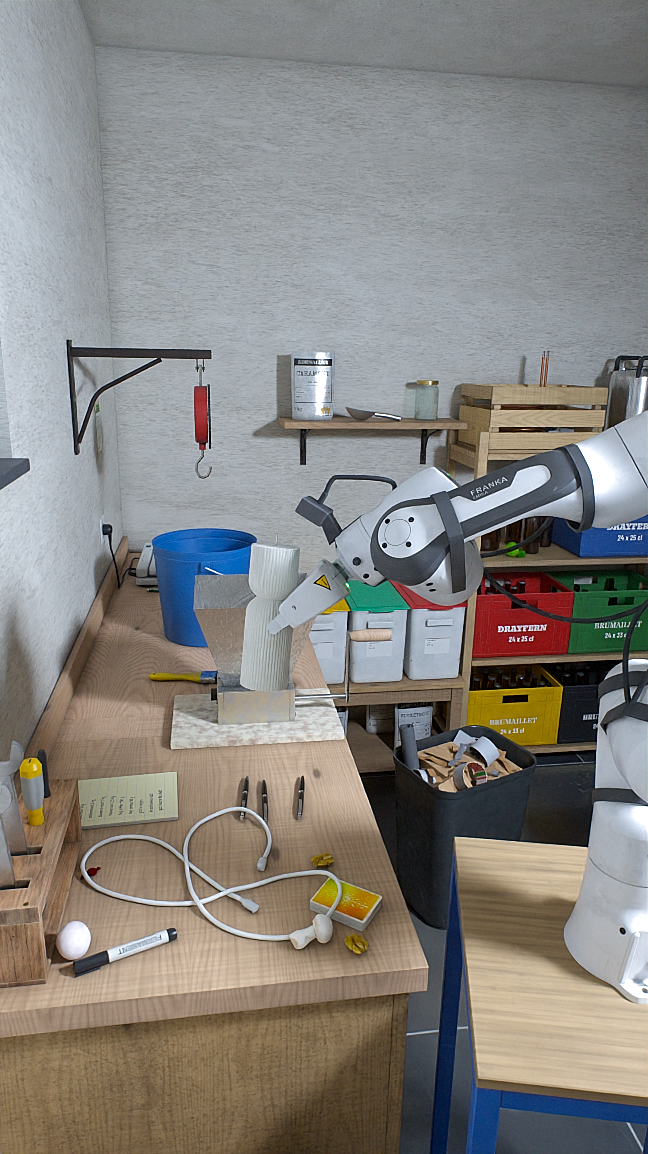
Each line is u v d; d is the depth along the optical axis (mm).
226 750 1526
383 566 884
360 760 3035
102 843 1224
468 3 2177
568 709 3122
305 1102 1048
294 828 1279
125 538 2946
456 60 2597
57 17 1874
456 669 2942
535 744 3146
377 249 2846
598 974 967
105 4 2226
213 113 2639
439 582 902
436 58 2583
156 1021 971
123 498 2964
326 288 2858
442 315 2951
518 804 2239
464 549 863
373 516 1005
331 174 2750
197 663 1950
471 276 2926
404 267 2879
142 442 2915
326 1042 1024
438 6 2199
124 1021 946
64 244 1893
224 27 2368
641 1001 929
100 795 1352
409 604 2864
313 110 2683
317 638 2813
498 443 2760
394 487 1028
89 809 1310
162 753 1510
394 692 2906
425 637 2878
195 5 2222
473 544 960
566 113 2812
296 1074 1032
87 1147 1013
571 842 2673
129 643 2075
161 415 2898
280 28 2368
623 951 940
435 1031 1916
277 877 1150
